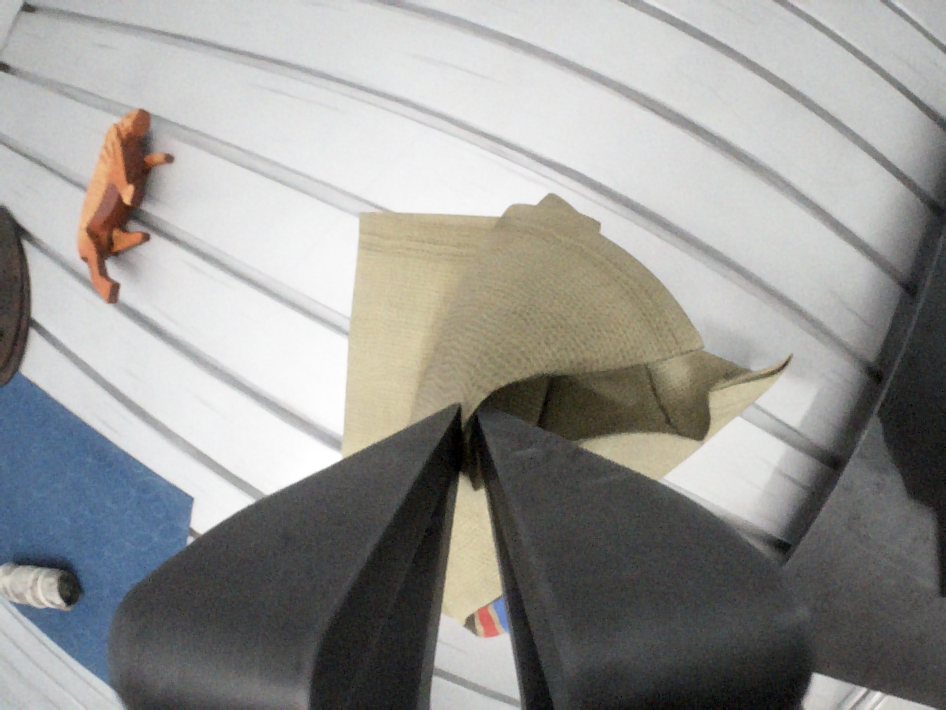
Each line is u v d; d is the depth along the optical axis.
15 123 0.239
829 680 0.228
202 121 0.225
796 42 0.186
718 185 0.203
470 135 0.224
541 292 0.121
